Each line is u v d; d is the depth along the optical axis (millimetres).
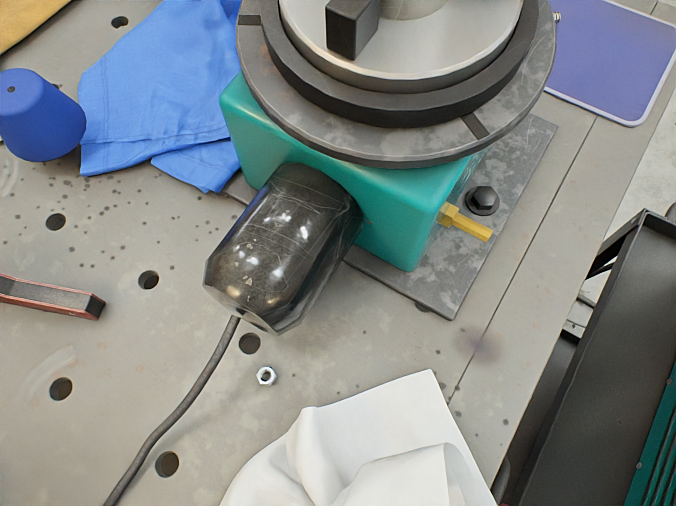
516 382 379
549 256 417
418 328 395
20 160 457
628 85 477
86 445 366
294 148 327
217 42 461
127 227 431
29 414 375
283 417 371
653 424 589
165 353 390
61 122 416
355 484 281
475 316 398
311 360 387
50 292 385
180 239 426
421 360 386
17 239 428
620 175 445
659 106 472
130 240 426
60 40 509
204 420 371
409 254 365
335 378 381
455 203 427
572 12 512
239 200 432
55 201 441
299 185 327
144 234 428
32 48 506
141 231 429
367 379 381
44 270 417
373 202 328
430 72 266
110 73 478
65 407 376
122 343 393
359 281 410
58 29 515
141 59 482
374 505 266
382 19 280
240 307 313
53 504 352
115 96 474
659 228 699
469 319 398
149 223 432
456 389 377
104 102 473
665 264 690
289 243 313
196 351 390
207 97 460
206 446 365
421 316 399
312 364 386
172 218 433
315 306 403
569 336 1115
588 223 428
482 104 290
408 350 389
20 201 441
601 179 444
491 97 290
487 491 336
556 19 498
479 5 283
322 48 273
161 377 383
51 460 363
